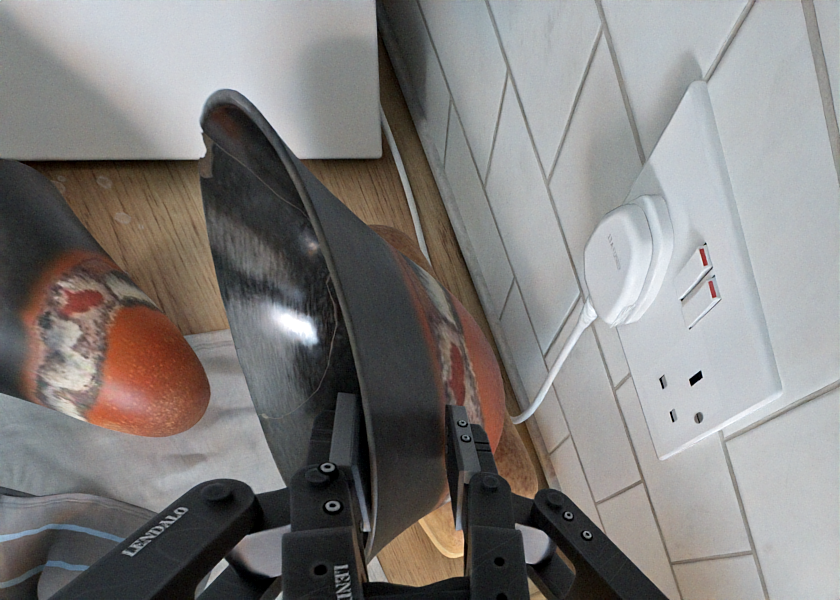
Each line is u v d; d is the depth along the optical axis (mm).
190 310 276
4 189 165
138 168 264
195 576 60
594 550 84
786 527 200
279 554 77
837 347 152
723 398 194
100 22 198
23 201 171
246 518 67
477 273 357
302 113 268
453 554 294
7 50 193
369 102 279
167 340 219
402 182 335
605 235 187
